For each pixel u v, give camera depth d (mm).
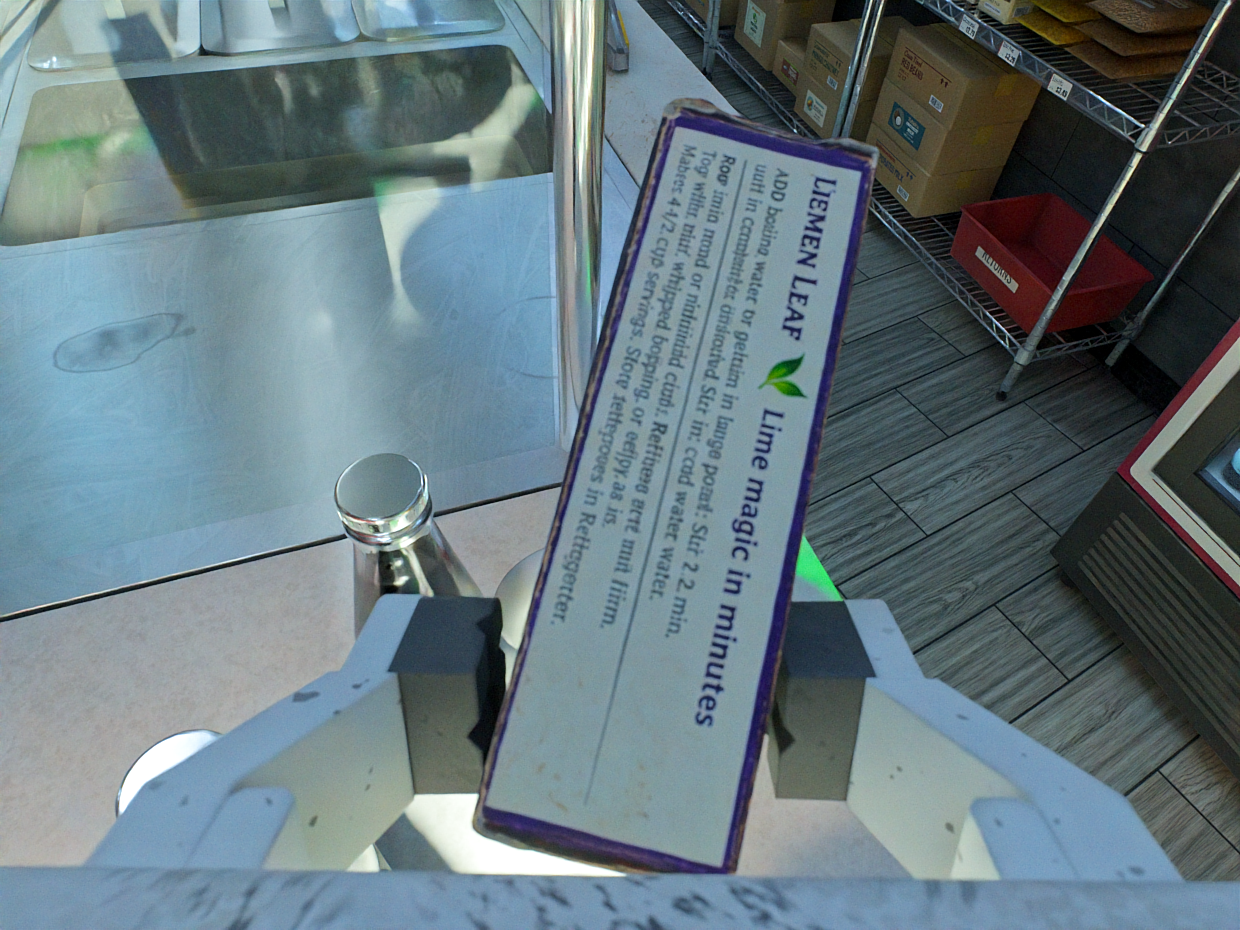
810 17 2609
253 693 408
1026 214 2023
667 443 86
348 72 912
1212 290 1732
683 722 78
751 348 89
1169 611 1337
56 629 426
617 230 698
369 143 980
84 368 555
